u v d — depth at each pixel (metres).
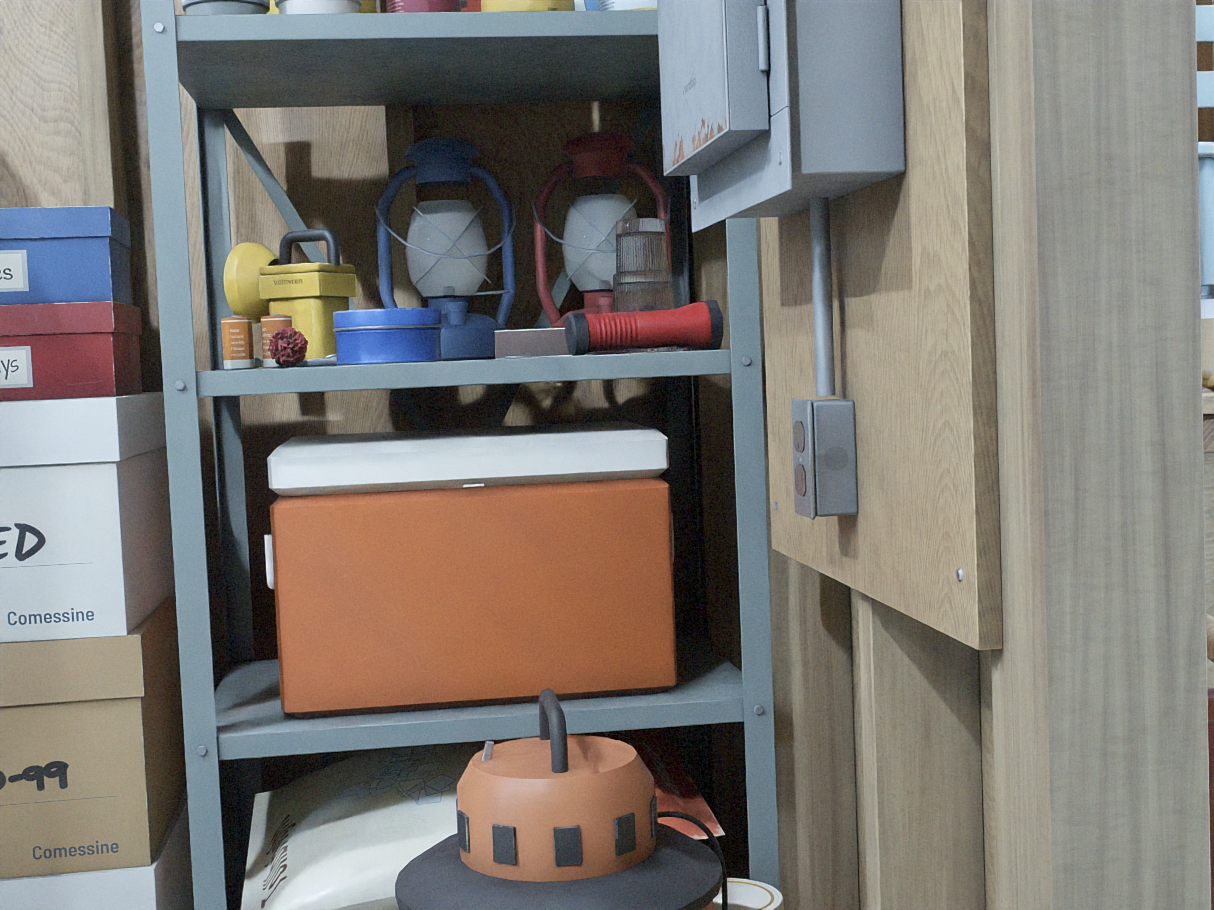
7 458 1.657
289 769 2.229
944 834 1.403
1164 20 0.990
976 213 1.053
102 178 2.044
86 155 2.039
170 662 1.945
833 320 1.385
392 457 1.713
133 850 1.707
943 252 1.099
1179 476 1.009
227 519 2.077
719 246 2.123
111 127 2.056
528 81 1.935
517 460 1.732
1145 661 1.013
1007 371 1.042
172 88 1.615
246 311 1.953
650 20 1.683
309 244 2.076
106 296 1.754
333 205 2.192
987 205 1.053
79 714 1.690
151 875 1.704
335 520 1.708
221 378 1.643
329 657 1.716
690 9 1.302
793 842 1.808
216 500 2.193
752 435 1.721
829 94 1.156
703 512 2.142
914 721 1.393
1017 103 1.003
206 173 2.047
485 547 1.733
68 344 1.745
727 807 2.170
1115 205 0.992
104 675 1.687
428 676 1.732
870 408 1.288
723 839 2.172
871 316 1.273
